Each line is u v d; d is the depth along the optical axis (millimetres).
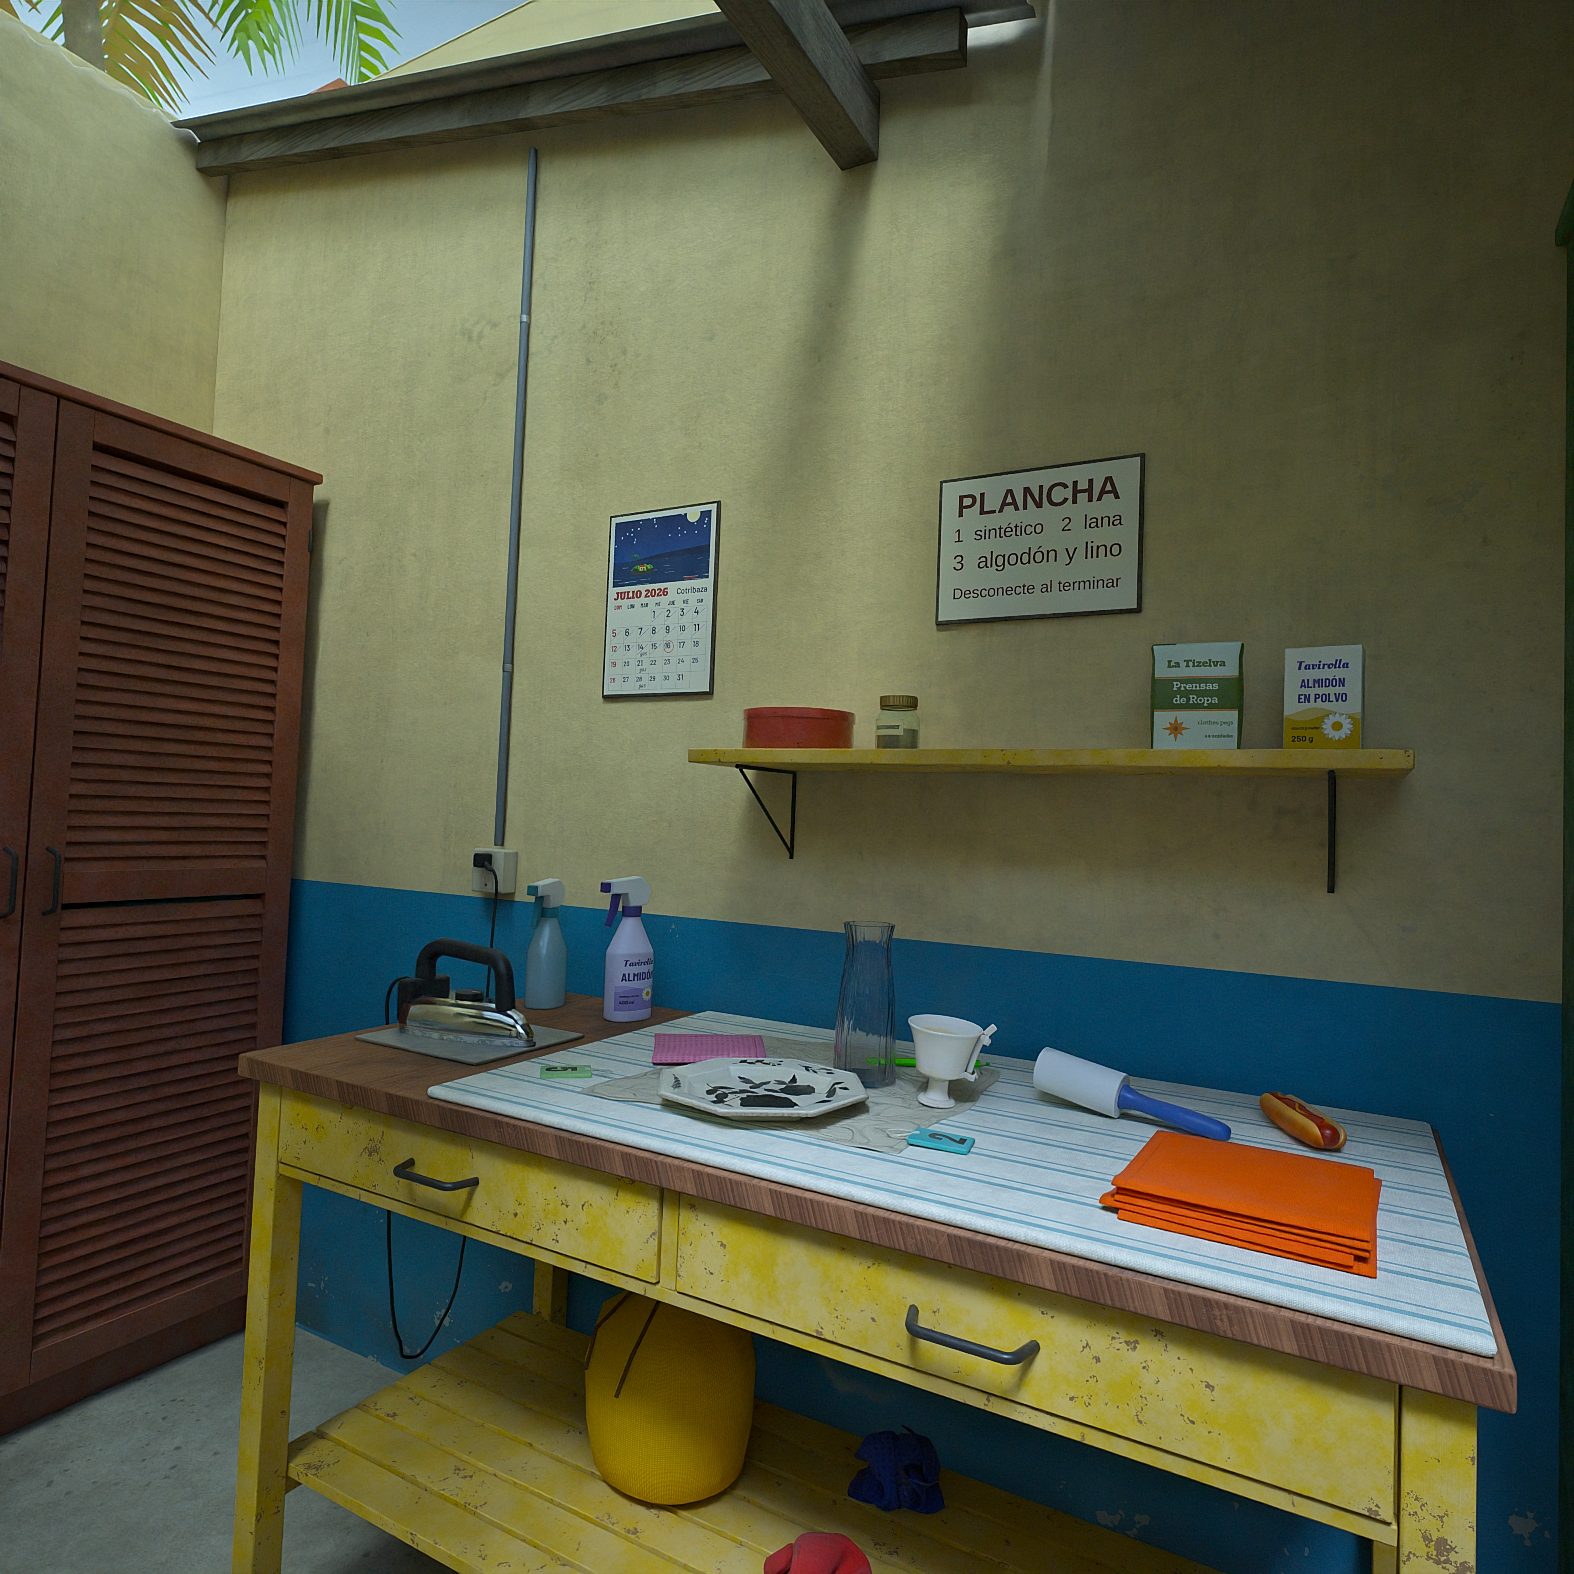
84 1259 1917
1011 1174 970
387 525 2242
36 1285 1841
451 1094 1172
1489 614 1232
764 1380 1668
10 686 1789
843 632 1667
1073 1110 1197
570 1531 1259
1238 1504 1318
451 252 2188
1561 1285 1152
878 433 1655
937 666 1582
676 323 1874
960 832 1549
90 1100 1924
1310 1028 1302
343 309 2361
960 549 1565
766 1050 1439
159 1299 2034
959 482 1572
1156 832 1408
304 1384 2028
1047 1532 1290
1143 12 1479
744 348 1795
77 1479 1724
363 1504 1294
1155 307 1448
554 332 2025
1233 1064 1344
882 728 1468
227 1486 1721
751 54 1725
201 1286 2106
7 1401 1838
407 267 2257
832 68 1526
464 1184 1146
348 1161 1272
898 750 1380
